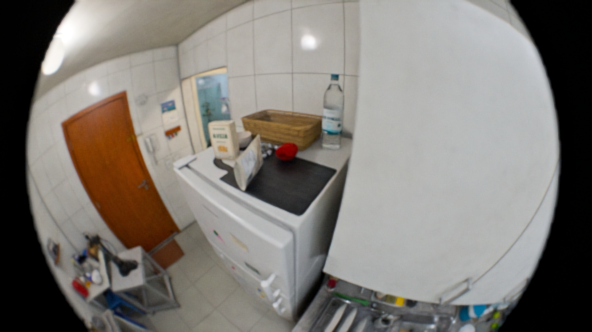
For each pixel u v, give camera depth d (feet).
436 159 0.554
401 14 0.389
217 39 3.503
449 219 0.580
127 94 3.636
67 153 1.689
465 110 0.400
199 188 1.619
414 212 0.701
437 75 0.426
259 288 2.476
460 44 0.298
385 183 0.747
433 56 0.402
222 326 3.282
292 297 1.935
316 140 2.657
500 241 0.332
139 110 4.277
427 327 1.438
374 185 0.786
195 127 6.674
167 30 2.875
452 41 0.316
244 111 4.022
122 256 2.843
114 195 3.762
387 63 0.529
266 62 3.094
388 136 0.656
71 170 1.894
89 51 1.125
